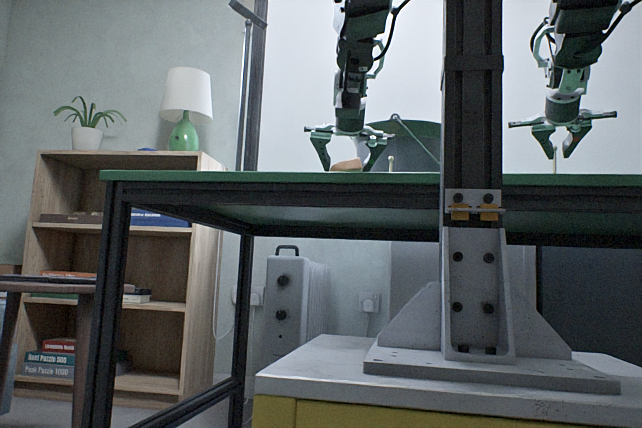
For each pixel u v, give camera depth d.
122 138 2.624
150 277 2.459
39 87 2.739
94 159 2.346
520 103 1.679
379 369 0.435
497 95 0.555
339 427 0.399
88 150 2.245
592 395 0.393
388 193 0.904
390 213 1.290
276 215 1.456
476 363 0.457
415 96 1.751
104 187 2.561
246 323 1.718
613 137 1.608
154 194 0.984
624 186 0.819
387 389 0.395
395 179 0.886
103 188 2.562
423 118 1.735
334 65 1.825
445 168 0.554
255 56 1.856
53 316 2.397
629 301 1.764
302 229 1.714
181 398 2.031
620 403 0.370
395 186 0.895
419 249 1.770
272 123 1.840
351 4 0.799
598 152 1.611
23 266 2.214
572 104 0.888
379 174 0.893
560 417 0.372
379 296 2.321
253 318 2.349
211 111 2.381
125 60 2.684
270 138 1.834
